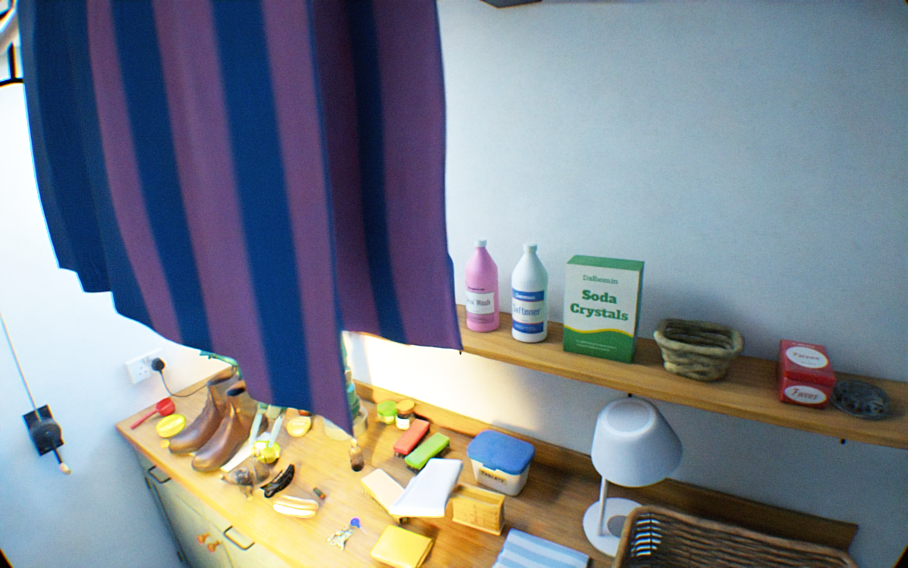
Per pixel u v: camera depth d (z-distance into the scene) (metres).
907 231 0.727
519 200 1.134
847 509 0.909
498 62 1.057
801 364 0.771
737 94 0.823
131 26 0.201
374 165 0.208
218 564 1.508
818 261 0.829
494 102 1.092
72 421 1.438
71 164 0.288
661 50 0.871
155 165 0.226
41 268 1.317
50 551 1.356
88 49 0.229
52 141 0.282
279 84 0.161
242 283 0.191
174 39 0.195
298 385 0.198
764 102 0.803
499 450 1.225
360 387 1.669
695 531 0.856
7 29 0.363
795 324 0.883
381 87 0.193
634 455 0.898
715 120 0.858
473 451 1.222
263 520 1.149
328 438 1.477
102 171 0.250
